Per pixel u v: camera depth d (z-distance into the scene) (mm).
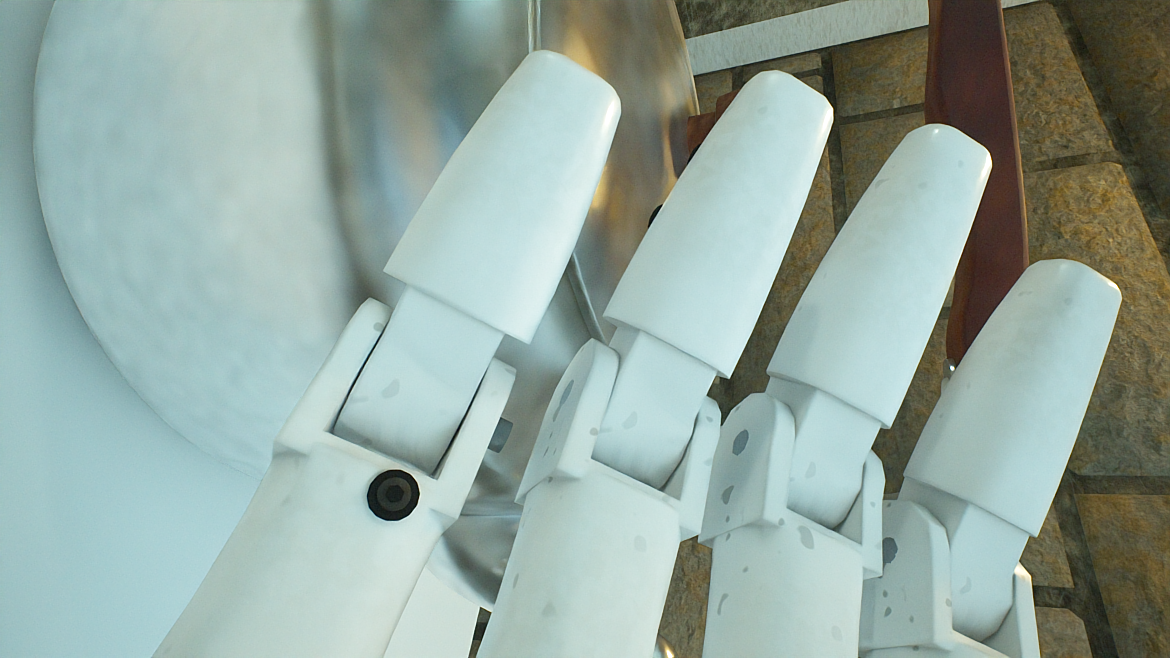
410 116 149
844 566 60
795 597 57
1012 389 69
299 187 144
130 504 218
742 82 924
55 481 199
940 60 200
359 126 141
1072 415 69
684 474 58
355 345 51
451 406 52
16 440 190
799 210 64
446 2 157
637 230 191
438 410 52
